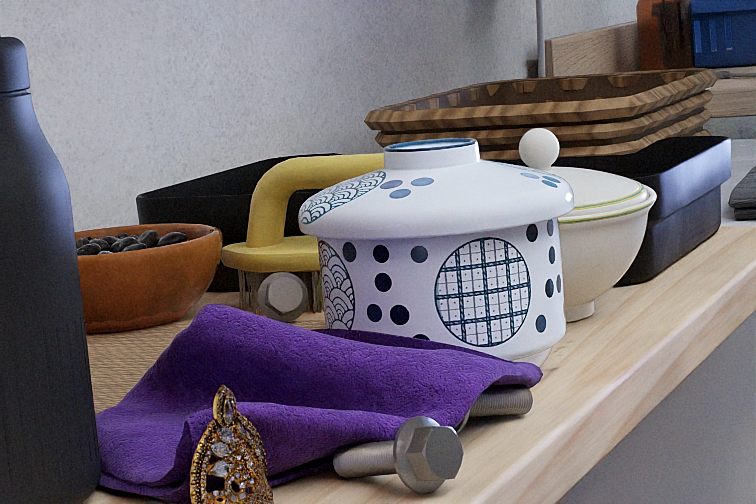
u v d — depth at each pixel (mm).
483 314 754
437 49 1689
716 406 1257
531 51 1936
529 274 763
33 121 644
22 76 639
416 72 1641
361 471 655
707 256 1079
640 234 904
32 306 629
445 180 762
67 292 644
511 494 656
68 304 644
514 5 1889
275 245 1024
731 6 2119
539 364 786
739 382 1248
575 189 891
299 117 1419
